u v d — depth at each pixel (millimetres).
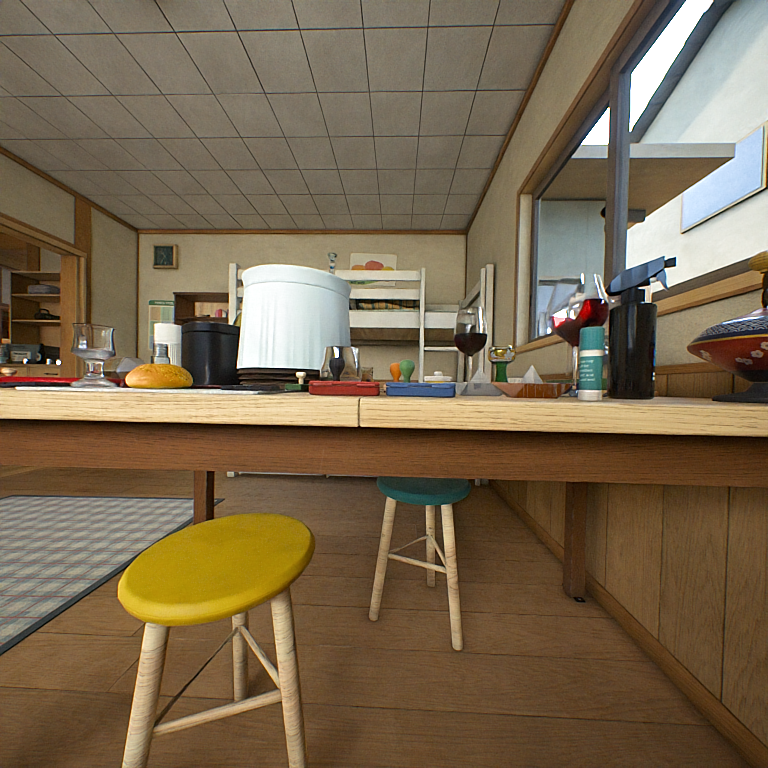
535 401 341
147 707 446
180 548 534
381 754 600
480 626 927
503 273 2080
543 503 1447
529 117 1705
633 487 902
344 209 2888
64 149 2203
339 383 404
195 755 593
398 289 2290
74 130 2034
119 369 771
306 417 346
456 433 408
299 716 513
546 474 405
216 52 1537
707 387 692
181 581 445
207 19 1398
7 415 358
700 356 485
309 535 589
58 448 427
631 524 906
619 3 1007
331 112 1863
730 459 396
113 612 954
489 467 407
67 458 427
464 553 1332
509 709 688
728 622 639
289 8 1351
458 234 3240
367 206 2832
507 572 1201
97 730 632
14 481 2153
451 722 660
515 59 1542
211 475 1129
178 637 865
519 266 1816
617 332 494
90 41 1498
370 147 2130
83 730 631
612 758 601
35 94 1782
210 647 835
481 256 2652
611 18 1044
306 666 784
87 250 2811
